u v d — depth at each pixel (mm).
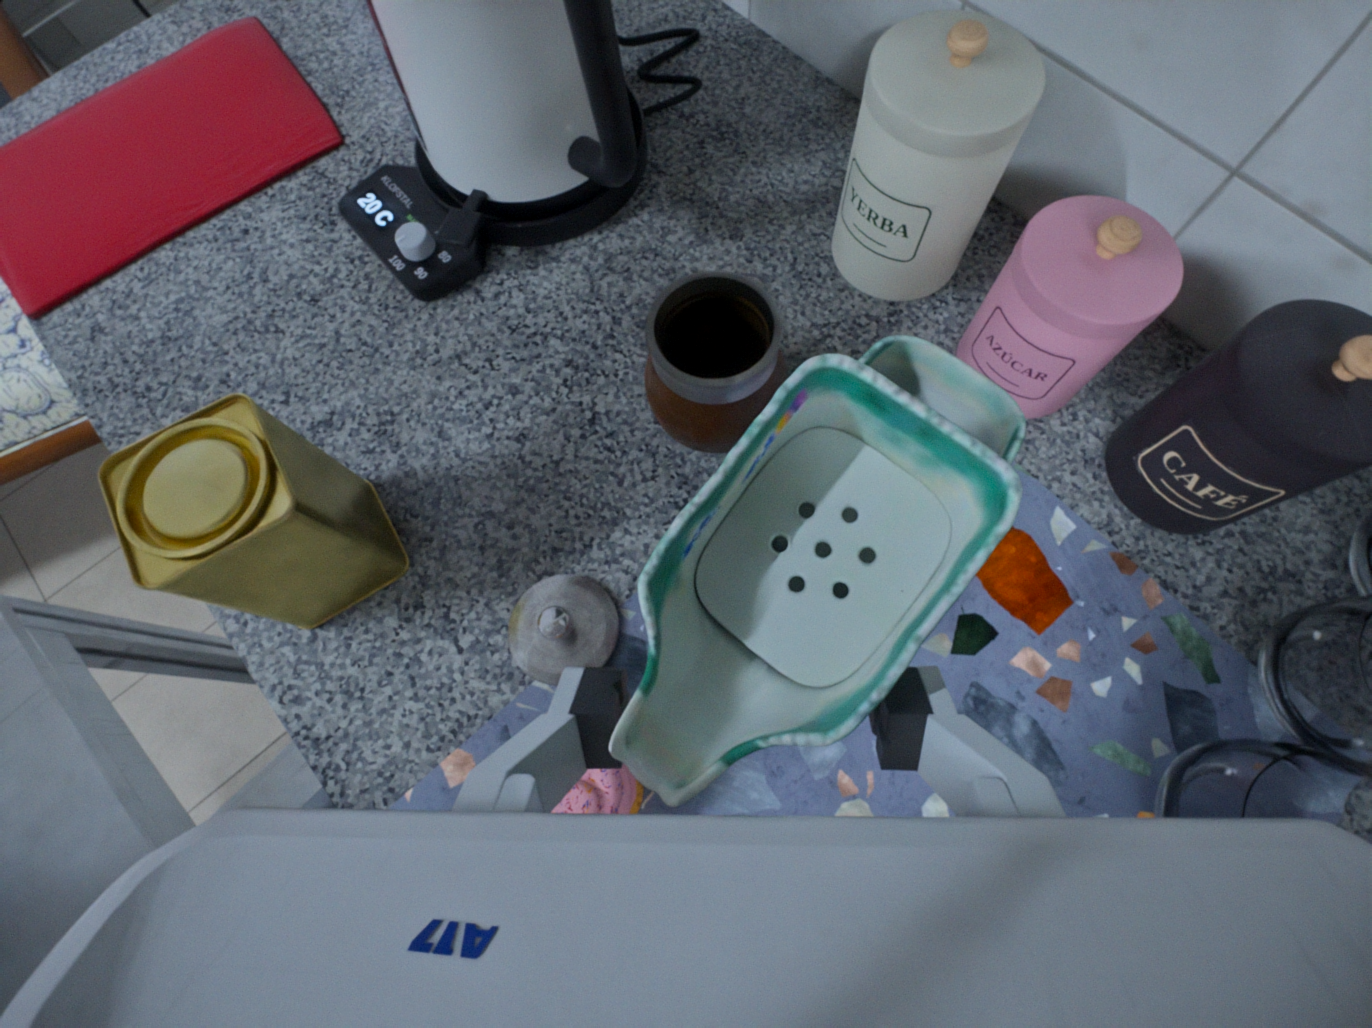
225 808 1064
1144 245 328
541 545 399
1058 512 396
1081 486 402
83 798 481
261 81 530
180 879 95
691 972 81
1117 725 355
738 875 92
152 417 436
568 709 136
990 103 324
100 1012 78
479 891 92
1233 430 307
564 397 432
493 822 103
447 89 378
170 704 1258
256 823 104
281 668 378
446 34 349
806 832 98
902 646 127
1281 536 388
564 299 458
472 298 461
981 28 317
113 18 1800
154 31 565
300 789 1060
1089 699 360
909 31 343
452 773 356
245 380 444
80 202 495
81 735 498
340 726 367
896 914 86
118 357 453
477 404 432
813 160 494
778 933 85
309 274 472
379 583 386
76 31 1762
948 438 131
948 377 178
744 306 357
